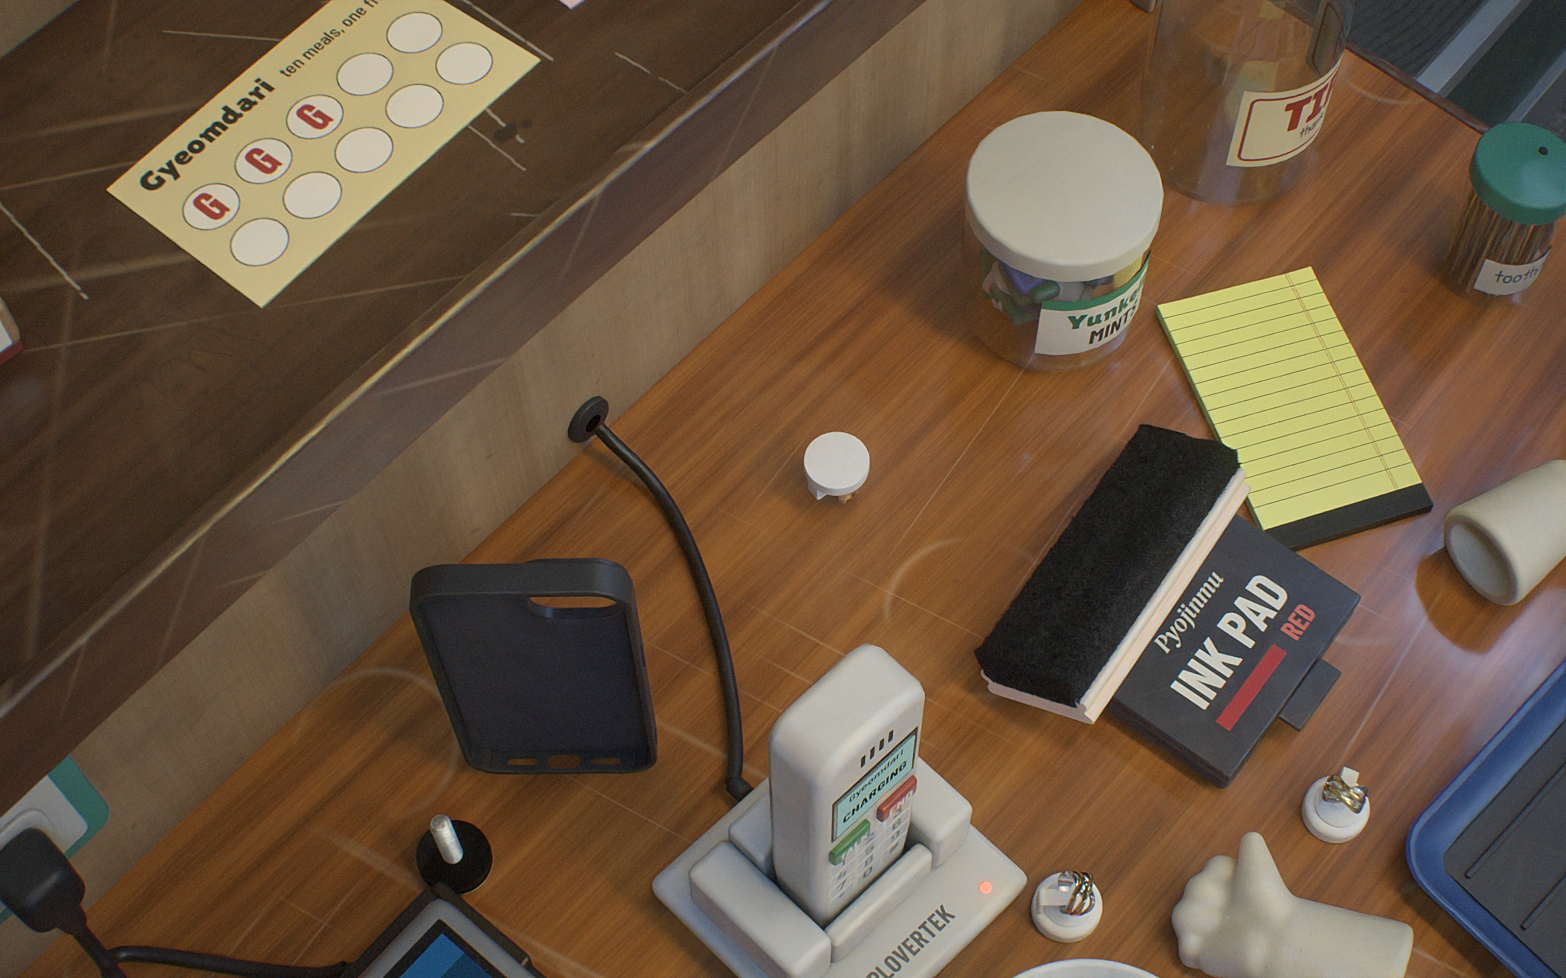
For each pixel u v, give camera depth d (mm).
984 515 845
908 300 901
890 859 729
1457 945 747
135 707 702
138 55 474
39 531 406
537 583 659
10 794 390
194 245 443
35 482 412
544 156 455
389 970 690
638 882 765
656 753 772
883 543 839
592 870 767
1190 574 800
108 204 450
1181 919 735
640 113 461
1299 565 812
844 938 715
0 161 458
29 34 479
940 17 880
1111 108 958
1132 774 786
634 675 732
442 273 439
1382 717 797
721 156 468
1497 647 812
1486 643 813
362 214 447
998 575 831
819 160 873
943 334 891
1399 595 824
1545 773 777
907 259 912
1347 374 873
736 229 851
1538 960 739
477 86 465
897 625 820
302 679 787
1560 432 865
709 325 886
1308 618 800
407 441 434
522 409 799
